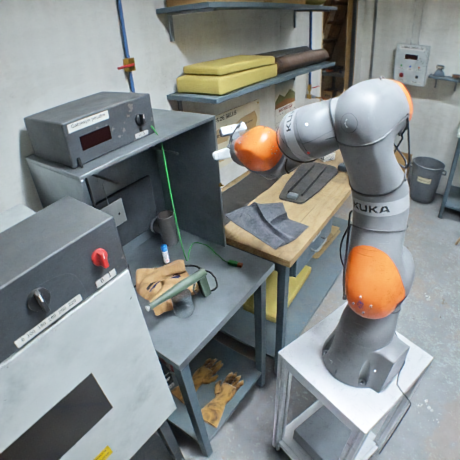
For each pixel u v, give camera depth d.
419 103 3.262
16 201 1.015
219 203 1.376
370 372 0.945
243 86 1.418
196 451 1.582
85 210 0.670
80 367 0.673
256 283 1.300
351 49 3.163
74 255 0.592
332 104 0.753
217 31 1.536
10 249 0.571
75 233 0.601
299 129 0.776
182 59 1.421
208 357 1.886
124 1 1.091
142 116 0.962
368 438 1.437
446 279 2.478
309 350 1.105
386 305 0.764
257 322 1.568
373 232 0.739
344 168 2.046
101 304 0.680
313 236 1.547
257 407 1.775
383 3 2.955
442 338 2.031
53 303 0.579
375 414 0.894
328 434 1.386
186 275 1.347
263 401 1.804
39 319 0.561
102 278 0.663
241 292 1.262
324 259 2.539
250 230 1.584
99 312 0.681
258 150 0.917
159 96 1.387
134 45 1.197
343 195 1.821
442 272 2.548
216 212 1.413
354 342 0.925
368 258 0.753
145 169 1.437
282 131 0.821
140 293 1.259
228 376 1.752
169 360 1.037
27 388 0.569
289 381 1.190
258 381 1.862
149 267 1.408
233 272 1.357
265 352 1.730
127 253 1.493
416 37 2.946
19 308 0.522
